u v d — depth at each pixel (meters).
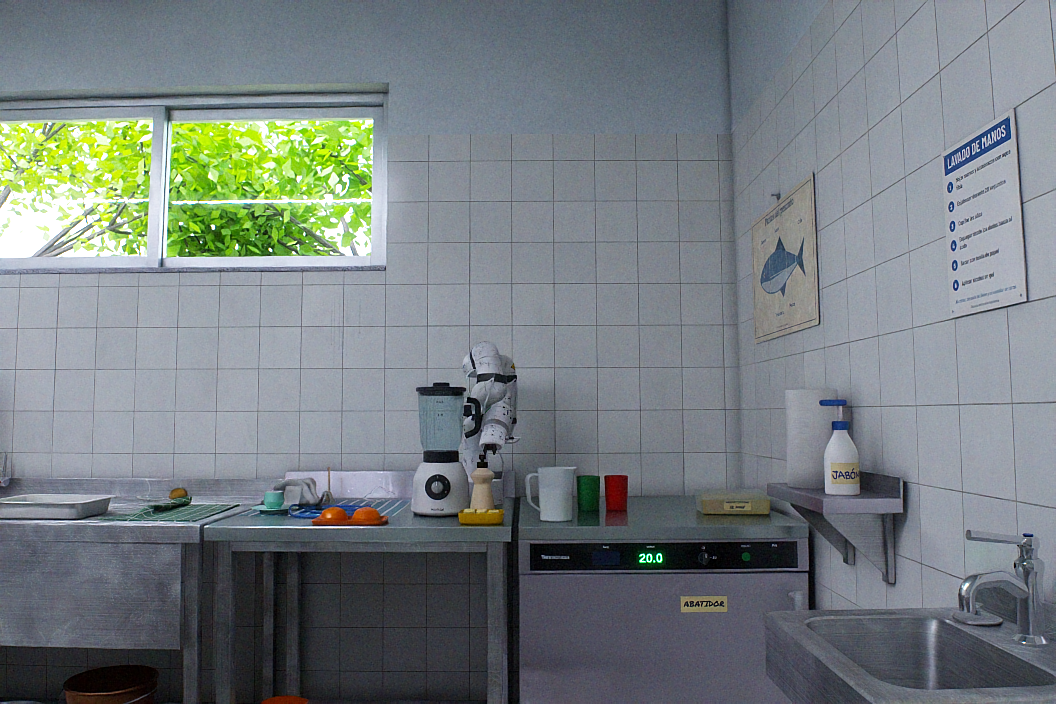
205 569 2.666
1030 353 1.118
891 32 1.541
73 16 2.831
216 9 2.831
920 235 1.441
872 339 1.650
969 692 0.842
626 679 1.943
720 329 2.730
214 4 2.833
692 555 1.967
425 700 2.579
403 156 2.783
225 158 6.604
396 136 2.789
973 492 1.266
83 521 2.058
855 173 1.729
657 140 2.786
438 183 2.775
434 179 2.776
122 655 2.642
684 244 2.755
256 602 2.657
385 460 2.696
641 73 2.807
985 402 1.233
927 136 1.408
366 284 2.746
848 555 1.738
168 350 2.728
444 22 2.824
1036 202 1.100
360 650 2.643
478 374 2.381
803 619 1.164
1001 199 1.176
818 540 1.961
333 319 2.736
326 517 2.015
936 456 1.386
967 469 1.285
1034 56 1.096
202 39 2.822
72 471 2.694
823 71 1.907
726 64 2.809
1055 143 1.055
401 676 2.636
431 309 2.738
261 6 2.831
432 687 2.633
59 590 1.969
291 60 2.814
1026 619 1.009
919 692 0.847
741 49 2.637
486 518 2.005
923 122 1.422
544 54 2.813
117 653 2.643
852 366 1.755
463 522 2.007
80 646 1.958
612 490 2.289
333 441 2.701
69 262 2.848
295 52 2.816
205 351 2.728
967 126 1.276
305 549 2.001
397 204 2.769
